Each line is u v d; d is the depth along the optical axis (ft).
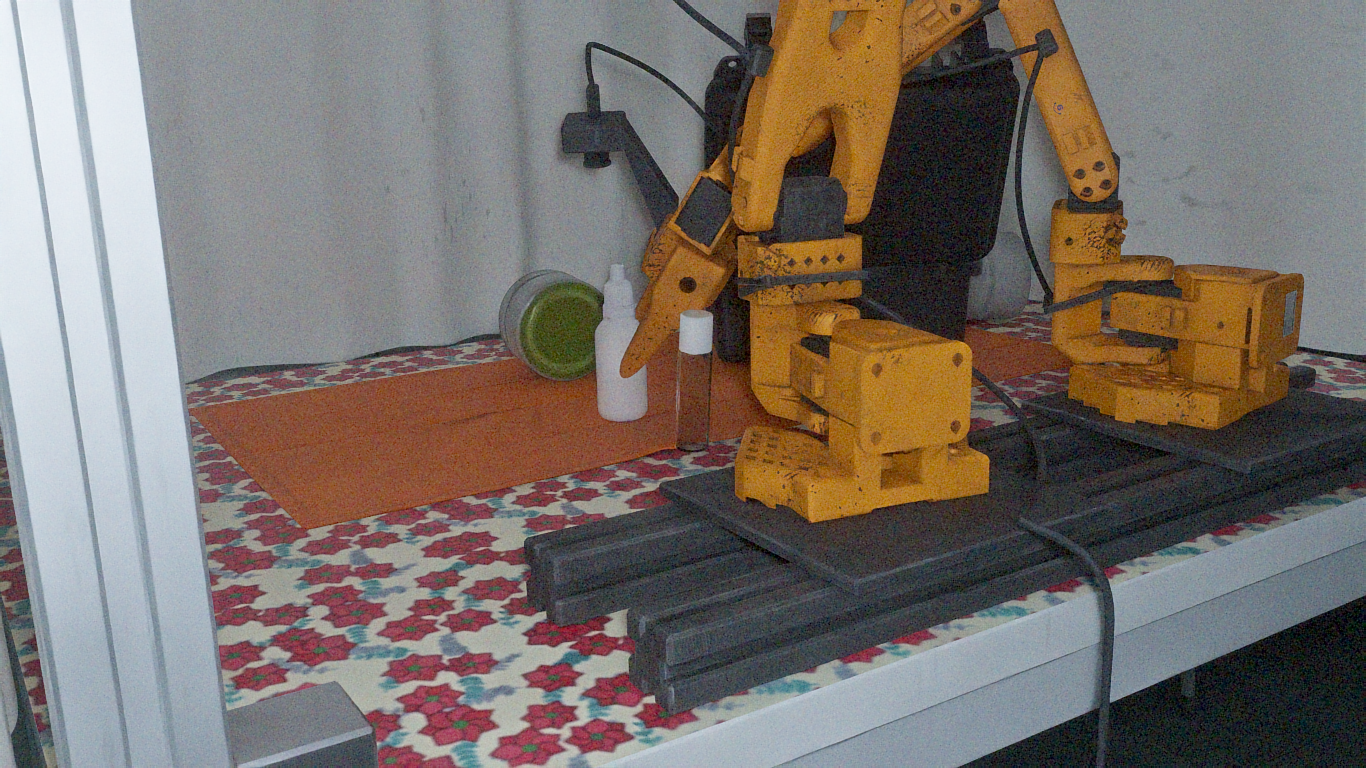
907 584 1.577
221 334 3.139
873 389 1.616
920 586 1.590
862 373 1.605
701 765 1.402
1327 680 7.160
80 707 1.031
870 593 1.545
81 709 1.031
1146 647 1.865
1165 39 3.292
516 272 3.441
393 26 3.162
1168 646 1.894
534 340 2.872
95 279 1.000
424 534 2.001
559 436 2.497
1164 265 2.153
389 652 1.598
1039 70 2.082
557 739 1.380
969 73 2.656
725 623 1.432
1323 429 2.011
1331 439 1.968
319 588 1.803
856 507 1.682
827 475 1.695
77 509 0.999
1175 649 1.906
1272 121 3.071
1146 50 3.333
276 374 3.094
